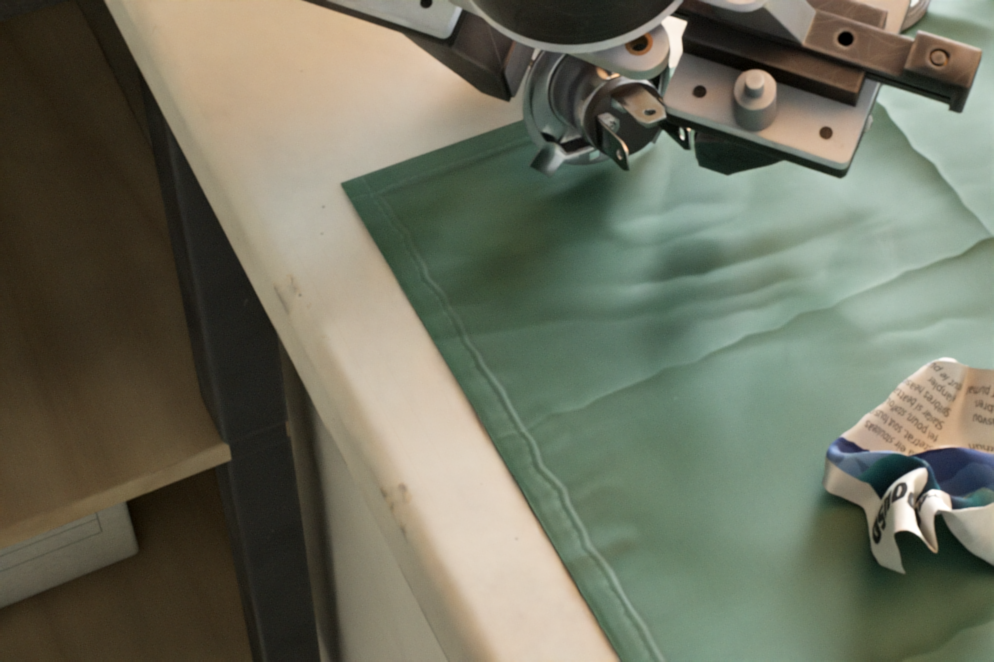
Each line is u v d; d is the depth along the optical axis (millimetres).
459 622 400
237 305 925
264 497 1062
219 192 488
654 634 394
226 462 1024
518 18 365
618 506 415
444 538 410
